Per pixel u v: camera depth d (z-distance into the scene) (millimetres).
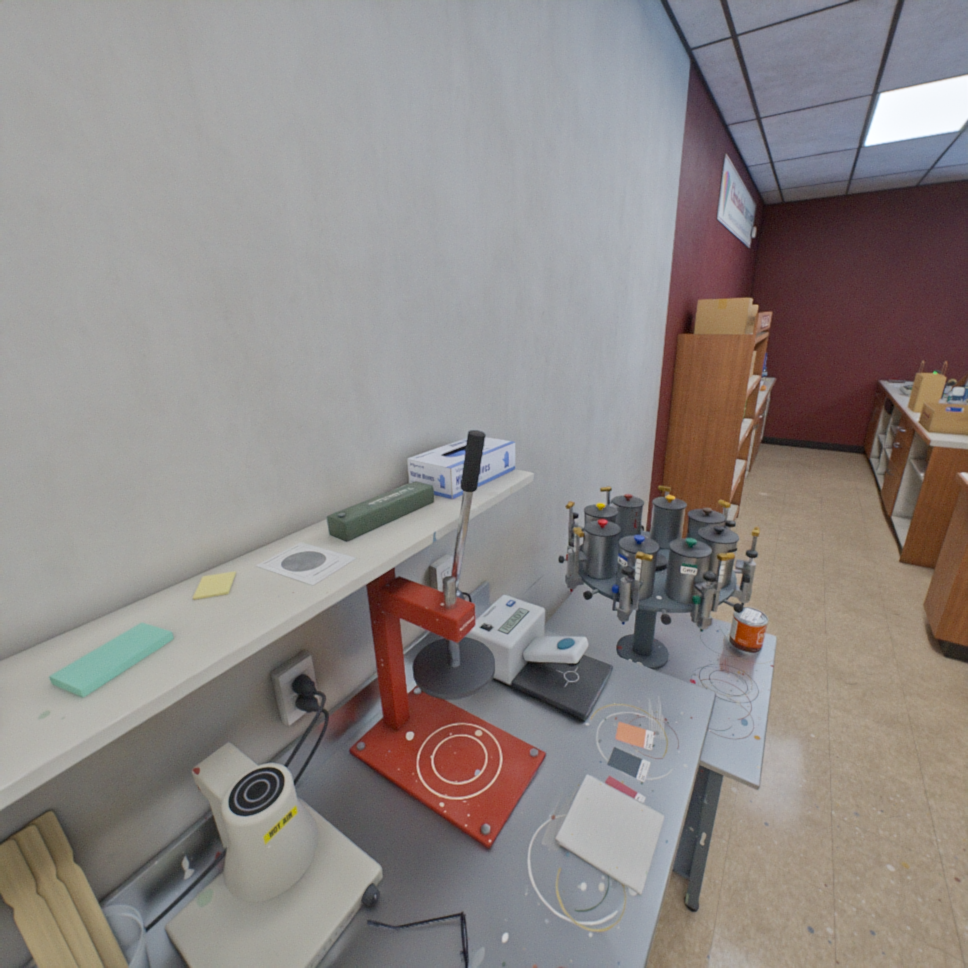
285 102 708
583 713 1061
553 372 1623
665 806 877
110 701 474
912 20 2071
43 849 587
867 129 3353
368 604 1038
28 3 475
